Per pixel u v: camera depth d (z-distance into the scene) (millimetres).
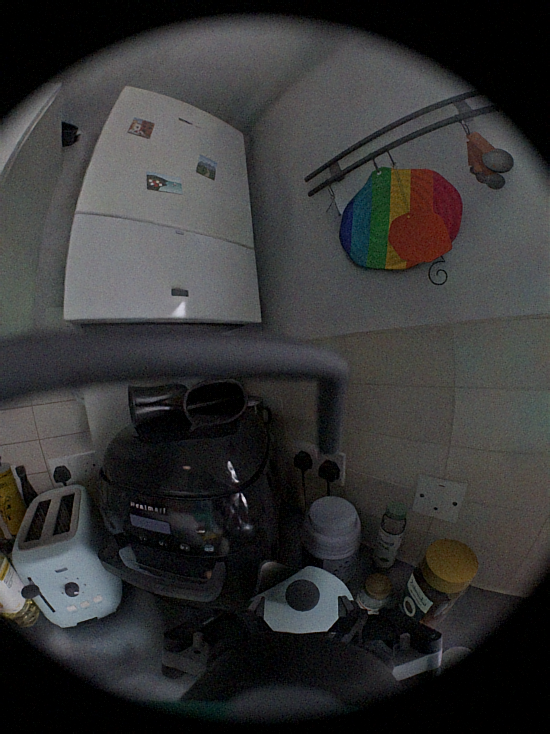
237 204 421
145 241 295
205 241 371
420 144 183
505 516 147
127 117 221
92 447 469
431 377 261
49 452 387
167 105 269
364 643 52
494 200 134
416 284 267
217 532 191
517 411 156
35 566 130
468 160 129
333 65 203
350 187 315
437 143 160
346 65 182
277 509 268
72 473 416
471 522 191
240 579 191
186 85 301
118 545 204
